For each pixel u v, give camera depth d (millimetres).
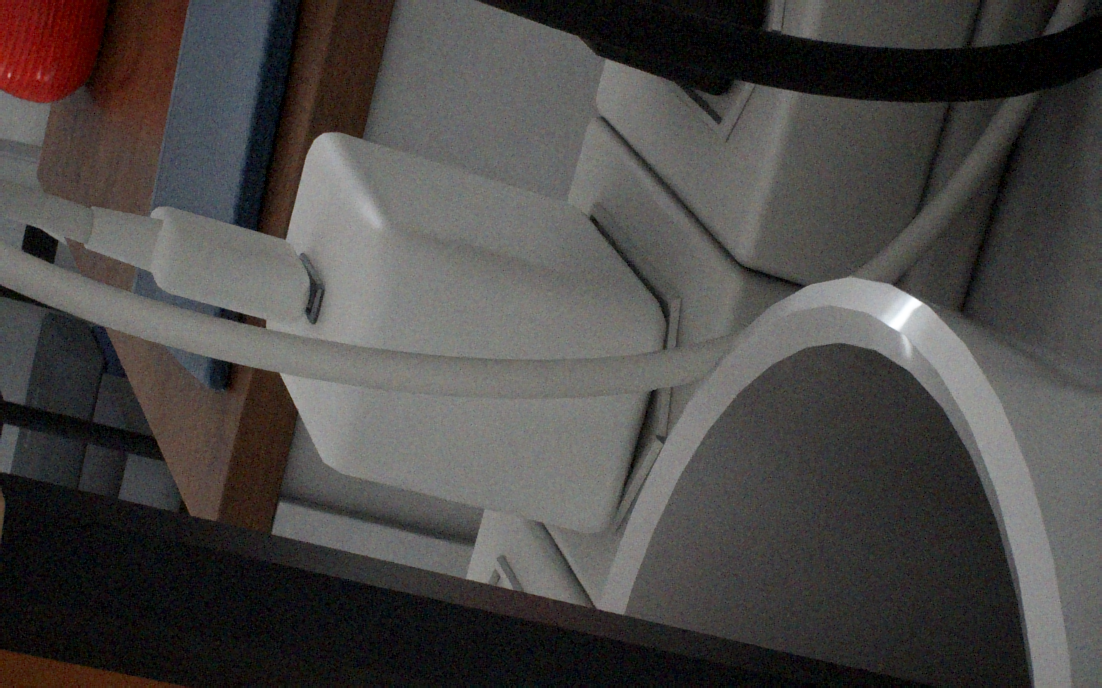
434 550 1064
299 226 314
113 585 142
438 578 155
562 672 155
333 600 148
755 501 203
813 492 203
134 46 1280
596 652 156
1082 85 297
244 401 1014
